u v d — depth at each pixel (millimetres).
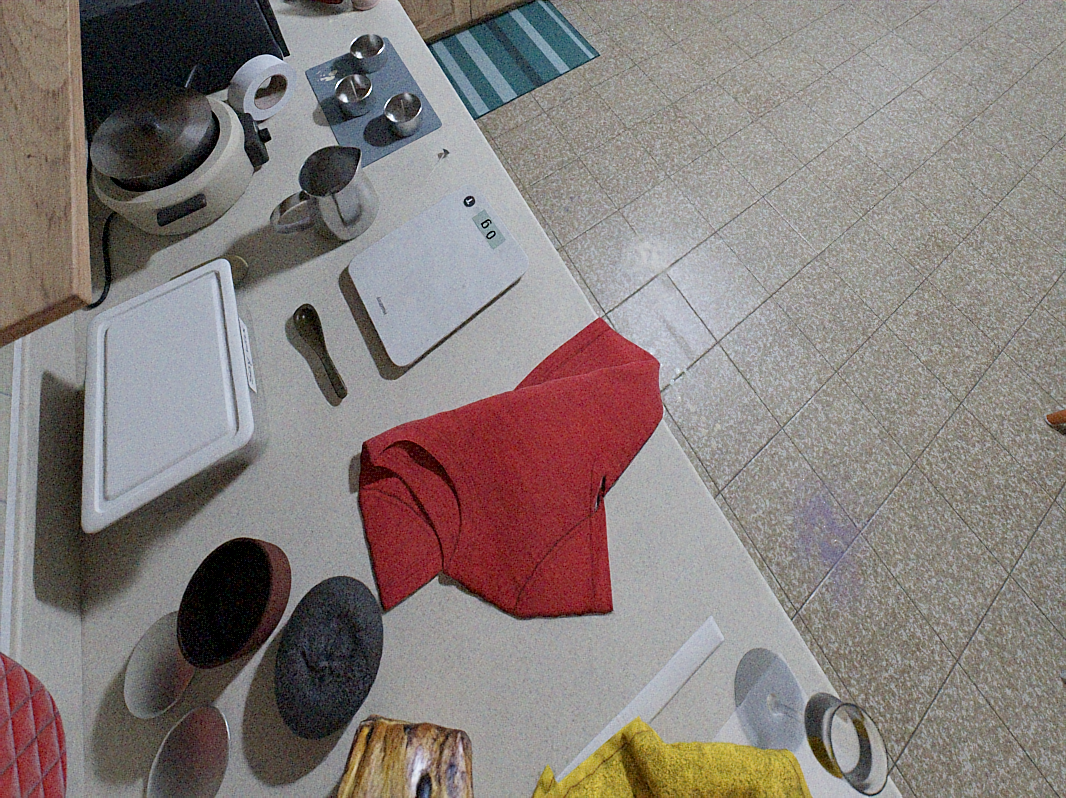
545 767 488
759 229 1790
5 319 350
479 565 576
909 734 1065
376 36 1070
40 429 591
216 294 653
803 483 1331
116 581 563
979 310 1635
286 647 511
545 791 476
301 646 511
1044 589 1216
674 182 1900
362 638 516
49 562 533
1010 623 1177
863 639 1152
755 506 1297
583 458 630
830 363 1519
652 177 1911
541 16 2462
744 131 2065
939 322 1607
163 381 586
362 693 497
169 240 814
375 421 667
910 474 1351
